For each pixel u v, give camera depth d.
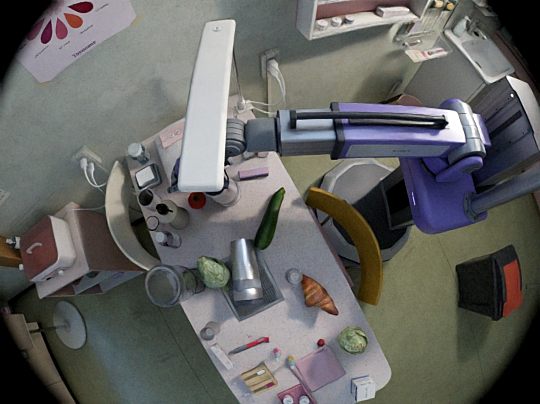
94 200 1.048
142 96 0.706
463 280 1.381
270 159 0.876
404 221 1.149
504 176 0.565
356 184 1.362
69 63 0.432
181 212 0.768
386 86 1.500
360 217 0.765
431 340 1.351
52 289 0.829
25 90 0.388
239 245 0.741
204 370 1.342
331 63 1.028
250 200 0.842
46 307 1.397
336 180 1.368
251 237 0.814
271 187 0.852
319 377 0.685
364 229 0.776
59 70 0.426
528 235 1.498
